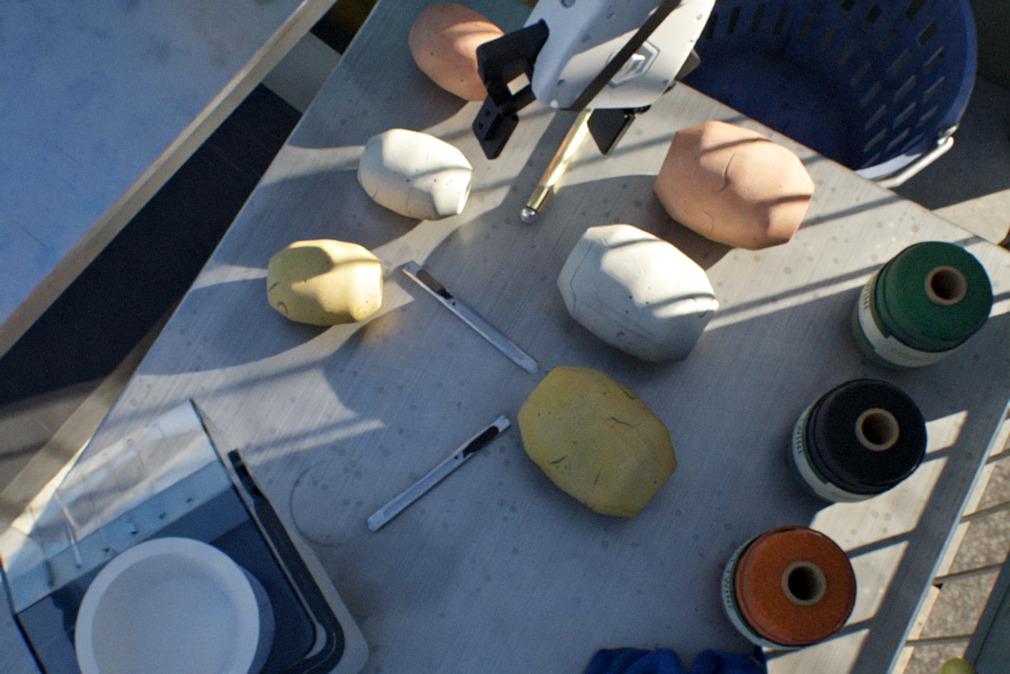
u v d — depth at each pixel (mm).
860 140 1927
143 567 584
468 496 925
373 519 913
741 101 1979
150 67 1132
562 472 866
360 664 823
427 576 908
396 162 927
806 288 976
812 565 809
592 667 877
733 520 926
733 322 967
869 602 912
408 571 909
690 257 980
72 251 1087
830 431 837
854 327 952
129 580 585
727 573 859
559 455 862
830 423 839
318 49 1749
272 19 1148
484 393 946
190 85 1128
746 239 931
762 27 1945
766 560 813
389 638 896
